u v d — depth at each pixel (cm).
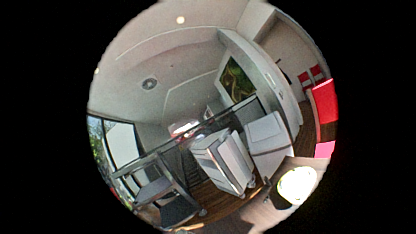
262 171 52.4
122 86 94.7
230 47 114.7
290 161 18.6
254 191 60.7
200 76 247.3
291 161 18.2
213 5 47.0
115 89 82.8
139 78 117.0
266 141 49.3
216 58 203.9
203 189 105.0
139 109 204.3
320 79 62.1
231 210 48.2
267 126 52.9
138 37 46.5
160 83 176.3
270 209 8.0
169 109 345.7
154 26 47.9
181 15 52.1
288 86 99.9
